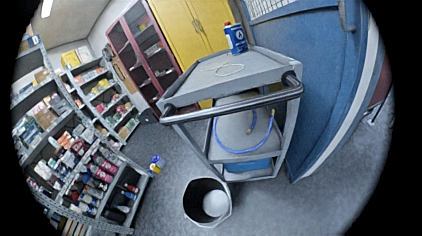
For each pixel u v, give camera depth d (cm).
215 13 86.1
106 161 64.0
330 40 13.3
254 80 21.6
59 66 93.2
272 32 45.0
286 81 19.0
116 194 64.1
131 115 258.6
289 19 26.2
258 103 16.8
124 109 206.5
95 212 34.7
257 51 46.4
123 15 89.4
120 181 76.5
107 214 43.5
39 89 23.1
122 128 196.5
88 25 115.1
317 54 20.4
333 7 7.5
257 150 44.6
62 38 80.3
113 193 64.8
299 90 14.1
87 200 35.0
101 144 82.2
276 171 48.5
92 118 157.5
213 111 19.6
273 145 42.6
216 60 62.1
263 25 51.7
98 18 119.3
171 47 114.5
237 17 112.8
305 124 37.1
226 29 47.7
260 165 60.6
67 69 93.9
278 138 44.0
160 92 154.7
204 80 38.6
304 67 29.8
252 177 62.6
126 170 87.7
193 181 64.5
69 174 32.0
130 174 87.6
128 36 107.0
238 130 59.6
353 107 14.5
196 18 91.4
